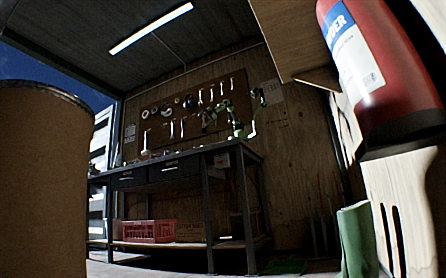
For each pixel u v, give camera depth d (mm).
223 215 2018
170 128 2573
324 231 1385
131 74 2840
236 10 2060
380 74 278
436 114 227
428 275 368
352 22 317
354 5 316
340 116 1378
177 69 2830
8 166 536
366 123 309
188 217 2178
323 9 378
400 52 264
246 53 2388
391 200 648
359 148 317
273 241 1756
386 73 272
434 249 349
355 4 315
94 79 2748
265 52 2278
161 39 2317
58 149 693
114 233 2025
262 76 2217
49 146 661
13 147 561
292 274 1100
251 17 2140
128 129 2963
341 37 341
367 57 296
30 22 1668
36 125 634
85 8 1743
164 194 2389
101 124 3412
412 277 470
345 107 1145
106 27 2032
